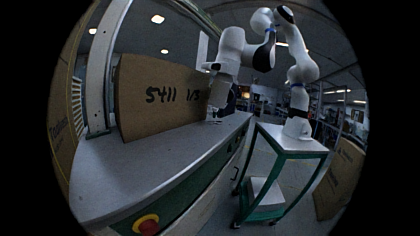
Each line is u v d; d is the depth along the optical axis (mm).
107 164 100
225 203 708
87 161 75
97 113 155
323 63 957
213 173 301
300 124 332
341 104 1864
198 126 355
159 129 258
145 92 200
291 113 376
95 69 116
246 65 311
